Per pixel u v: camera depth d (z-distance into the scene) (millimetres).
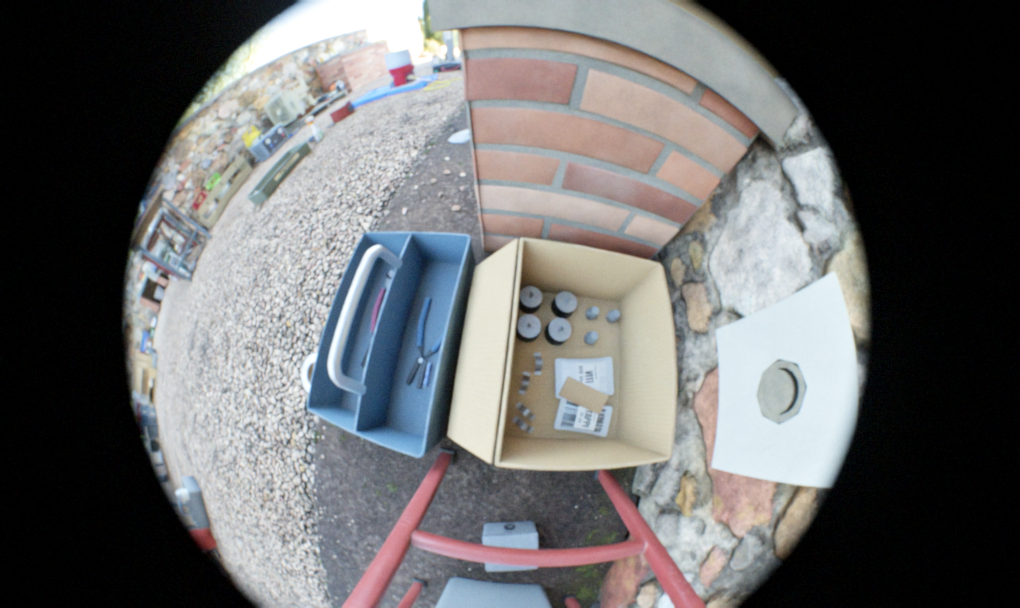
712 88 58
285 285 491
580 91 142
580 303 436
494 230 414
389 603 192
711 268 245
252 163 1123
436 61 1662
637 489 304
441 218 530
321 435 355
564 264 338
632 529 168
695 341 285
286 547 210
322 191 654
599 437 350
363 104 1133
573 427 348
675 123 129
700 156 149
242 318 462
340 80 1442
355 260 382
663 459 193
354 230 539
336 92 1404
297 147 807
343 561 236
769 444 82
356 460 345
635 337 346
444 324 431
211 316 479
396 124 811
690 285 293
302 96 959
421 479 338
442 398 336
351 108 990
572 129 191
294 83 737
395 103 997
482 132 217
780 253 102
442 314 438
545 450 270
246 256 569
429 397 386
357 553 256
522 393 382
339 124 990
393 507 314
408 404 381
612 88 124
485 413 242
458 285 344
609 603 153
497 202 341
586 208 314
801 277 75
